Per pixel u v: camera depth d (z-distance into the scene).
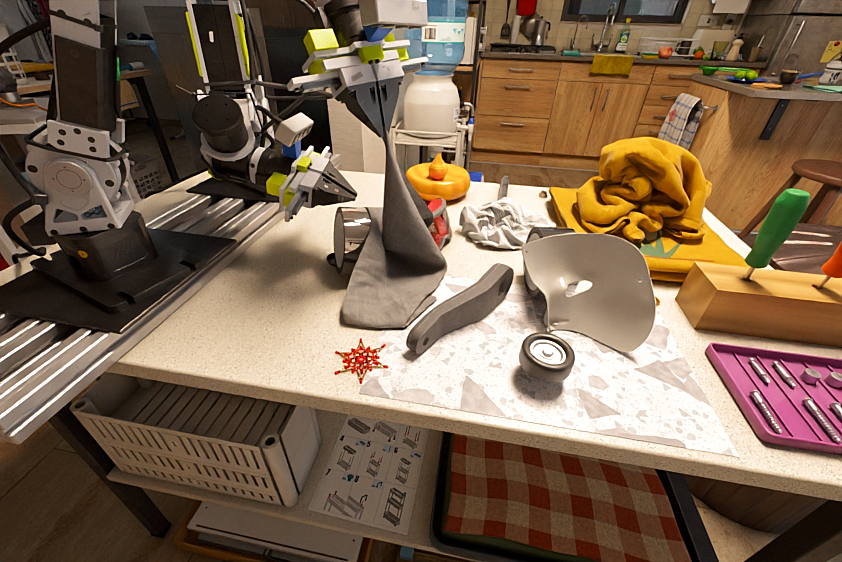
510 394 0.425
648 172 0.644
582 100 3.043
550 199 0.901
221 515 0.948
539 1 3.184
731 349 0.479
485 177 3.206
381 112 0.478
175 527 0.972
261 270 0.624
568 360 0.410
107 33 0.404
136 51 4.041
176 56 2.240
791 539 0.501
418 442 0.841
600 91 2.986
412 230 0.559
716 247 0.639
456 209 0.842
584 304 0.508
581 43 3.295
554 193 0.826
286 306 0.547
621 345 0.482
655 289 0.602
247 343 0.484
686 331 0.520
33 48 3.243
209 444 0.637
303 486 0.753
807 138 1.720
